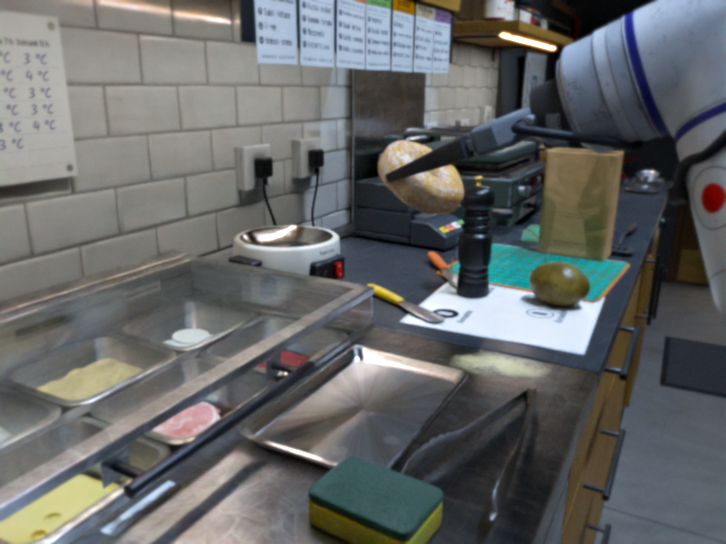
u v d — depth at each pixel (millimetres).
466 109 2337
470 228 1023
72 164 875
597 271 1206
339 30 938
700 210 436
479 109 2469
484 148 522
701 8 429
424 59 1230
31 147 818
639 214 1771
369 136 1641
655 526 1840
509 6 1911
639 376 2799
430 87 2007
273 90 1282
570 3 3417
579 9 3920
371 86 1611
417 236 1373
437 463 582
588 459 1074
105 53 915
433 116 2059
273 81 1277
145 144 1006
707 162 425
